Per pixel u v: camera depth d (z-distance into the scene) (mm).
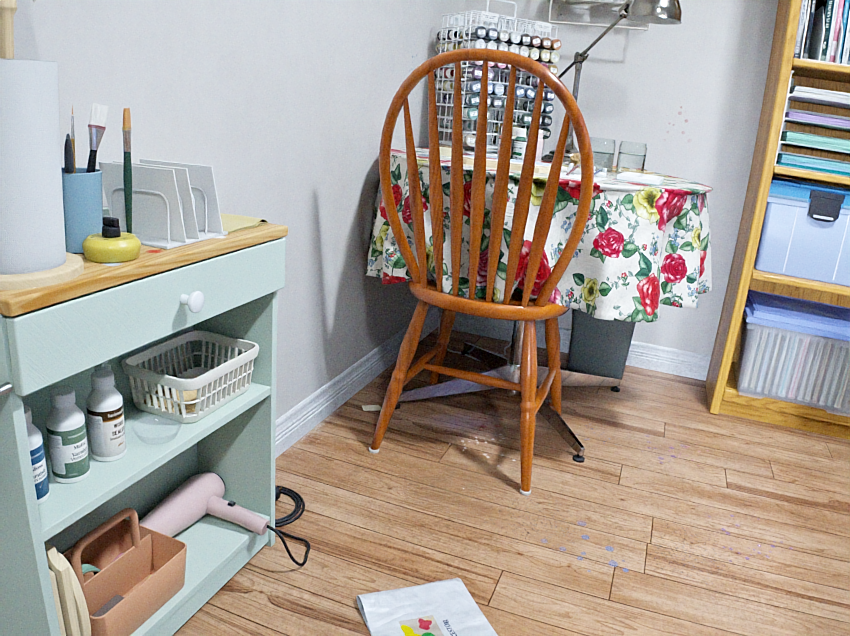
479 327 2713
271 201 1460
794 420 2073
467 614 1186
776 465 1826
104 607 988
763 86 2110
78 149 941
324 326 1824
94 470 902
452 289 1588
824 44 1780
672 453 1860
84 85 924
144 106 1047
